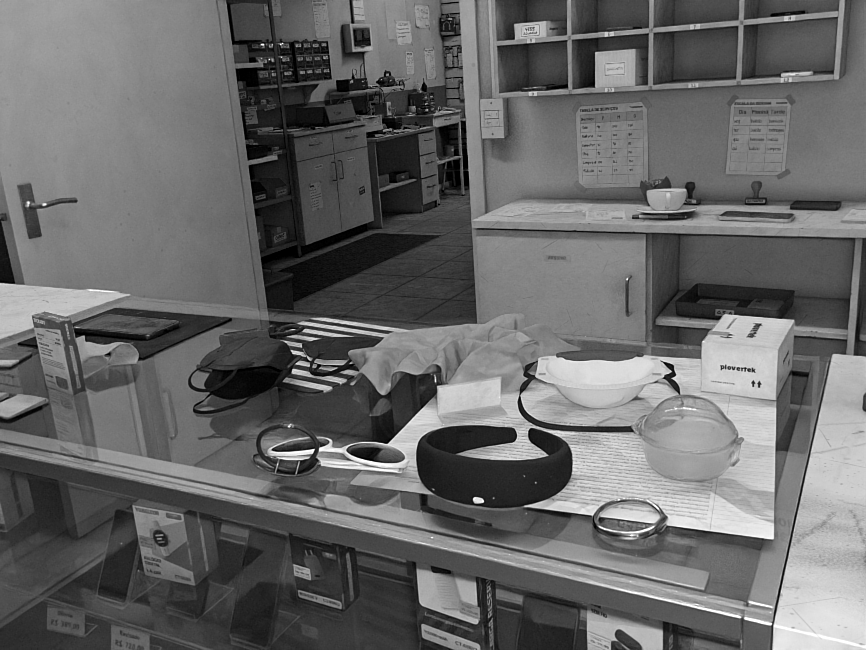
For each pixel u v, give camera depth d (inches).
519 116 103.10
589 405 36.79
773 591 24.91
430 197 313.27
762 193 92.99
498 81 93.19
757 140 91.62
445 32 348.71
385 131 295.39
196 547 41.46
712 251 96.72
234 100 124.86
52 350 43.64
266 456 33.31
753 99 90.70
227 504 32.42
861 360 40.86
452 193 350.72
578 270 90.21
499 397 39.38
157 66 109.55
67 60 97.54
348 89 282.47
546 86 93.16
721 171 94.27
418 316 184.48
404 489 31.53
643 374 37.59
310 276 226.58
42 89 94.91
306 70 267.47
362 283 215.96
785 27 87.15
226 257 123.72
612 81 88.09
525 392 39.75
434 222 290.53
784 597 24.11
